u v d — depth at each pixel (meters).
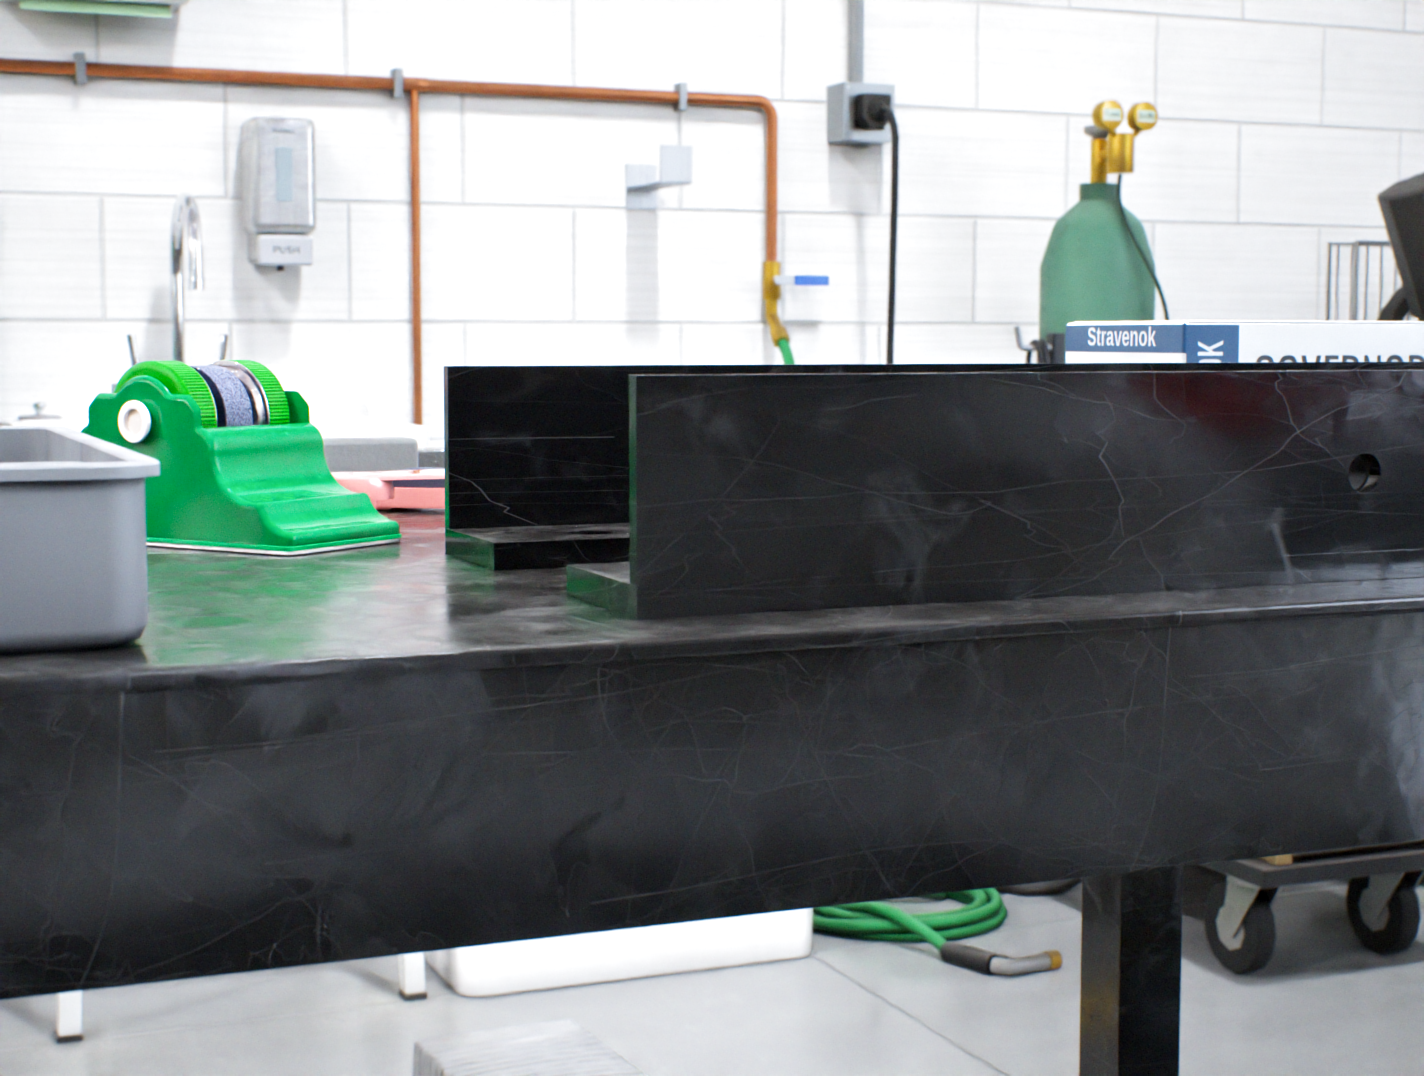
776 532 0.652
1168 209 4.301
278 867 0.563
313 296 3.648
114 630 0.572
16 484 0.559
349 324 3.676
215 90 3.557
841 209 4.020
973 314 4.148
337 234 3.655
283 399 0.889
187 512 0.842
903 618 0.639
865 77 4.017
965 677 0.639
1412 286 3.941
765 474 0.649
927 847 0.639
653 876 0.605
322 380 3.665
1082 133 4.209
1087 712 0.657
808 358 4.018
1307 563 0.730
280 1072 2.912
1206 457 0.710
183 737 0.550
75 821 0.541
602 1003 3.215
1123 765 0.663
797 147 3.975
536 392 0.830
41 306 3.477
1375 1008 3.195
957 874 0.643
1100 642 0.656
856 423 0.659
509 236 3.773
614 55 3.822
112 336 3.524
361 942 0.573
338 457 1.108
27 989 0.540
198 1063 2.948
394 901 0.576
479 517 0.825
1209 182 4.334
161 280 3.548
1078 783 0.657
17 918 0.538
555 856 0.593
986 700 0.642
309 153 3.533
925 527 0.671
